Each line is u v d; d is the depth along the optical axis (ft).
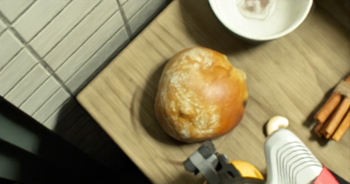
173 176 2.031
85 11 1.816
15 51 1.656
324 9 2.087
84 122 2.727
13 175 3.100
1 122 2.150
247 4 2.113
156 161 2.054
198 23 2.156
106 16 1.975
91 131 2.944
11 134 2.321
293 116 2.011
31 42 1.691
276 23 2.050
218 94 1.882
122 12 2.059
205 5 2.169
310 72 2.039
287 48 2.075
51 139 2.775
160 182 2.033
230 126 1.933
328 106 1.919
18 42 1.629
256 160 1.995
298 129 1.996
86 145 3.080
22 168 3.129
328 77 2.023
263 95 2.048
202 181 2.009
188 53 1.965
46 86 2.033
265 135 2.011
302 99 2.020
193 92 1.887
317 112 1.938
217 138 2.038
